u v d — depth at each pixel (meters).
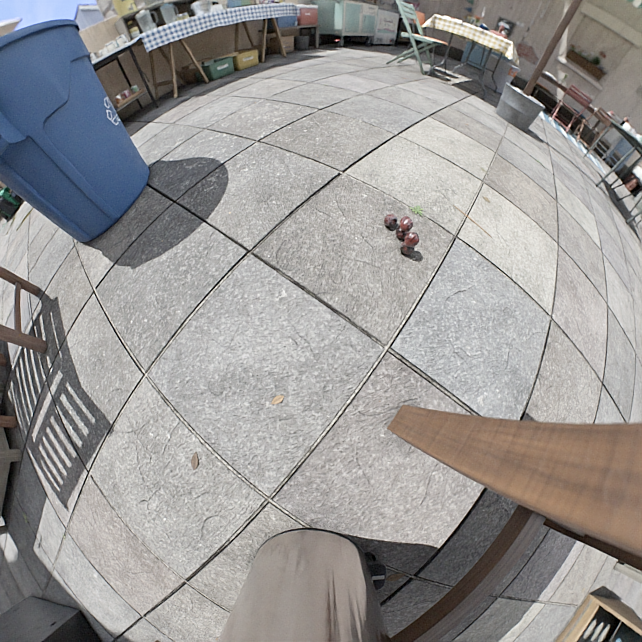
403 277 0.586
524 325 0.549
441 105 1.020
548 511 0.070
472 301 0.568
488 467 0.152
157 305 0.558
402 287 0.577
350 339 0.534
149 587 0.280
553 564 0.269
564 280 0.608
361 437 0.468
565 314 0.564
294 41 1.570
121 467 0.417
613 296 0.603
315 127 0.823
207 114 0.941
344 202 0.665
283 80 1.116
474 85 1.490
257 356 0.520
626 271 0.675
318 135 0.798
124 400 0.476
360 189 0.685
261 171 0.716
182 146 0.819
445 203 0.680
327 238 0.620
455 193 0.701
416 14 0.869
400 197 0.679
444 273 0.593
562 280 0.607
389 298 0.567
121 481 0.403
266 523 0.403
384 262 0.599
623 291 0.621
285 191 0.679
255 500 0.421
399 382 0.504
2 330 0.285
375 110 0.907
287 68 1.269
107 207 0.580
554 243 0.662
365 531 0.399
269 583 0.222
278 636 0.107
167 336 0.532
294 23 1.214
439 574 0.340
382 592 0.331
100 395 0.475
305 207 0.658
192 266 0.594
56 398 0.455
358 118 0.863
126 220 0.670
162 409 0.475
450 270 0.596
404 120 0.879
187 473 0.431
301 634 0.113
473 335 0.539
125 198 0.642
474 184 0.729
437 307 0.561
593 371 0.501
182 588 0.303
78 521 0.319
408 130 0.842
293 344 0.529
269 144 0.782
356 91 1.014
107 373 0.496
